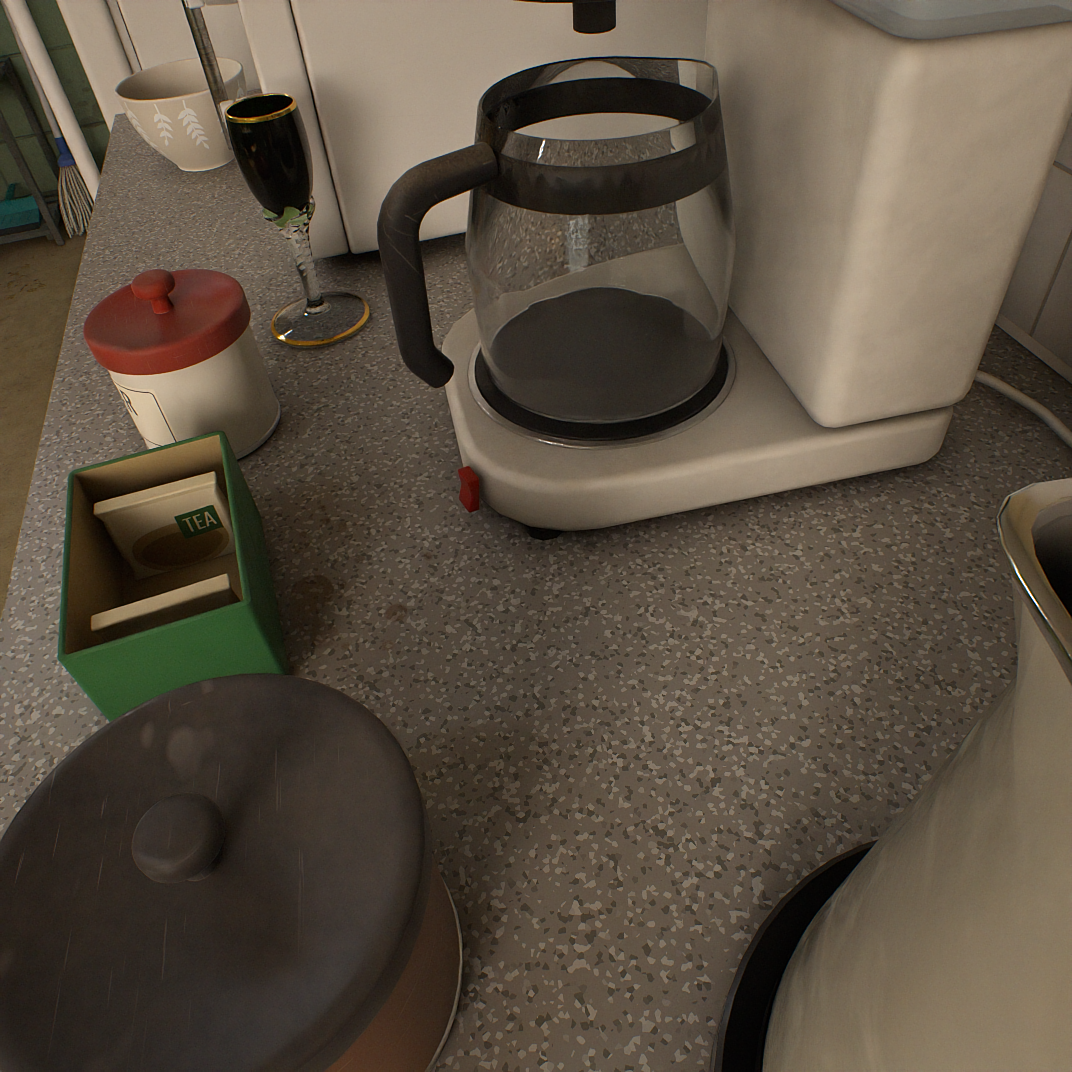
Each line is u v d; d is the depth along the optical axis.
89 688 0.328
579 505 0.398
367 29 0.521
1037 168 0.317
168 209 0.739
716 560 0.404
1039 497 0.128
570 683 0.361
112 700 0.337
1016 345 0.507
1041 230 0.475
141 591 0.412
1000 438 0.450
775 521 0.419
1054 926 0.105
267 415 0.488
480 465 0.411
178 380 0.435
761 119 0.386
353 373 0.537
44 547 0.445
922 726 0.334
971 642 0.360
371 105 0.553
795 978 0.217
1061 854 0.106
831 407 0.387
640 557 0.409
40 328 2.421
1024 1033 0.110
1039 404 0.454
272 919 0.203
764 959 0.260
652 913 0.292
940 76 0.284
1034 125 0.304
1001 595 0.377
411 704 0.359
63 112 1.002
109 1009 0.191
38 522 0.459
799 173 0.361
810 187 0.354
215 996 0.192
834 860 0.278
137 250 0.686
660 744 0.337
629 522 0.414
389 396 0.517
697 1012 0.269
